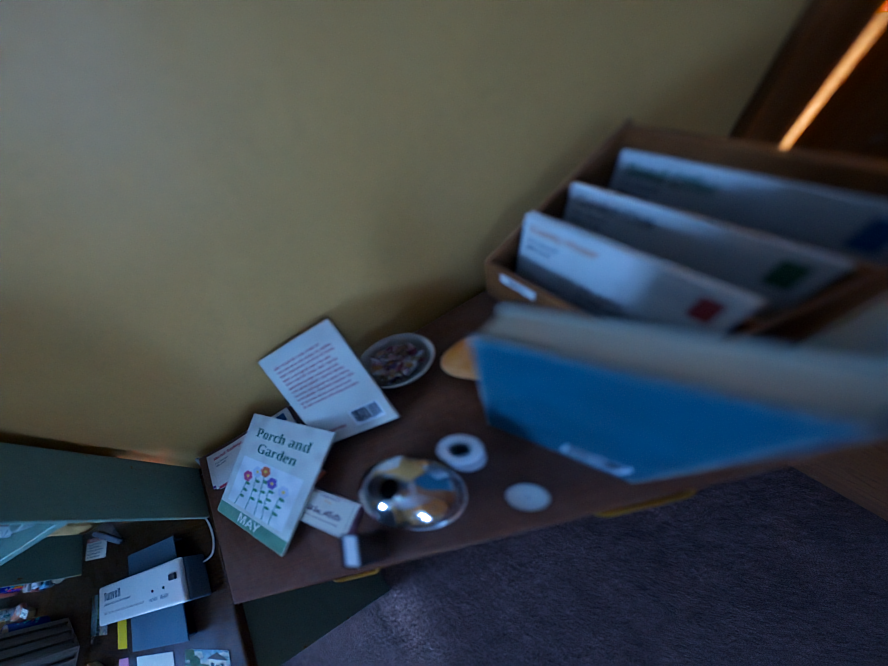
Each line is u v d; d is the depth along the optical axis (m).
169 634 0.589
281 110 0.224
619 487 0.290
